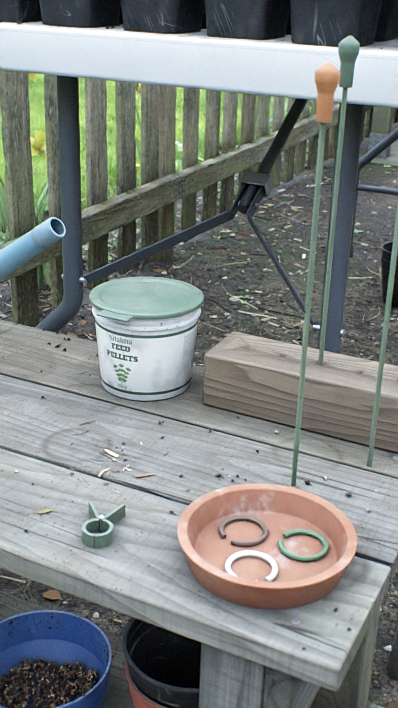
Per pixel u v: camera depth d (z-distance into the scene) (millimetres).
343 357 773
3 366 856
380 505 655
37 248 819
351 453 723
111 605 567
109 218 2217
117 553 593
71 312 1149
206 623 536
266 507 632
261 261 2661
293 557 581
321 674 509
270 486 633
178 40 860
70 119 1051
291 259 2685
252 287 2447
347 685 854
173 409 785
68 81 1034
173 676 836
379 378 675
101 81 2135
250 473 691
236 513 629
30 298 2038
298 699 547
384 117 4032
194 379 842
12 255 831
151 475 683
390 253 2278
